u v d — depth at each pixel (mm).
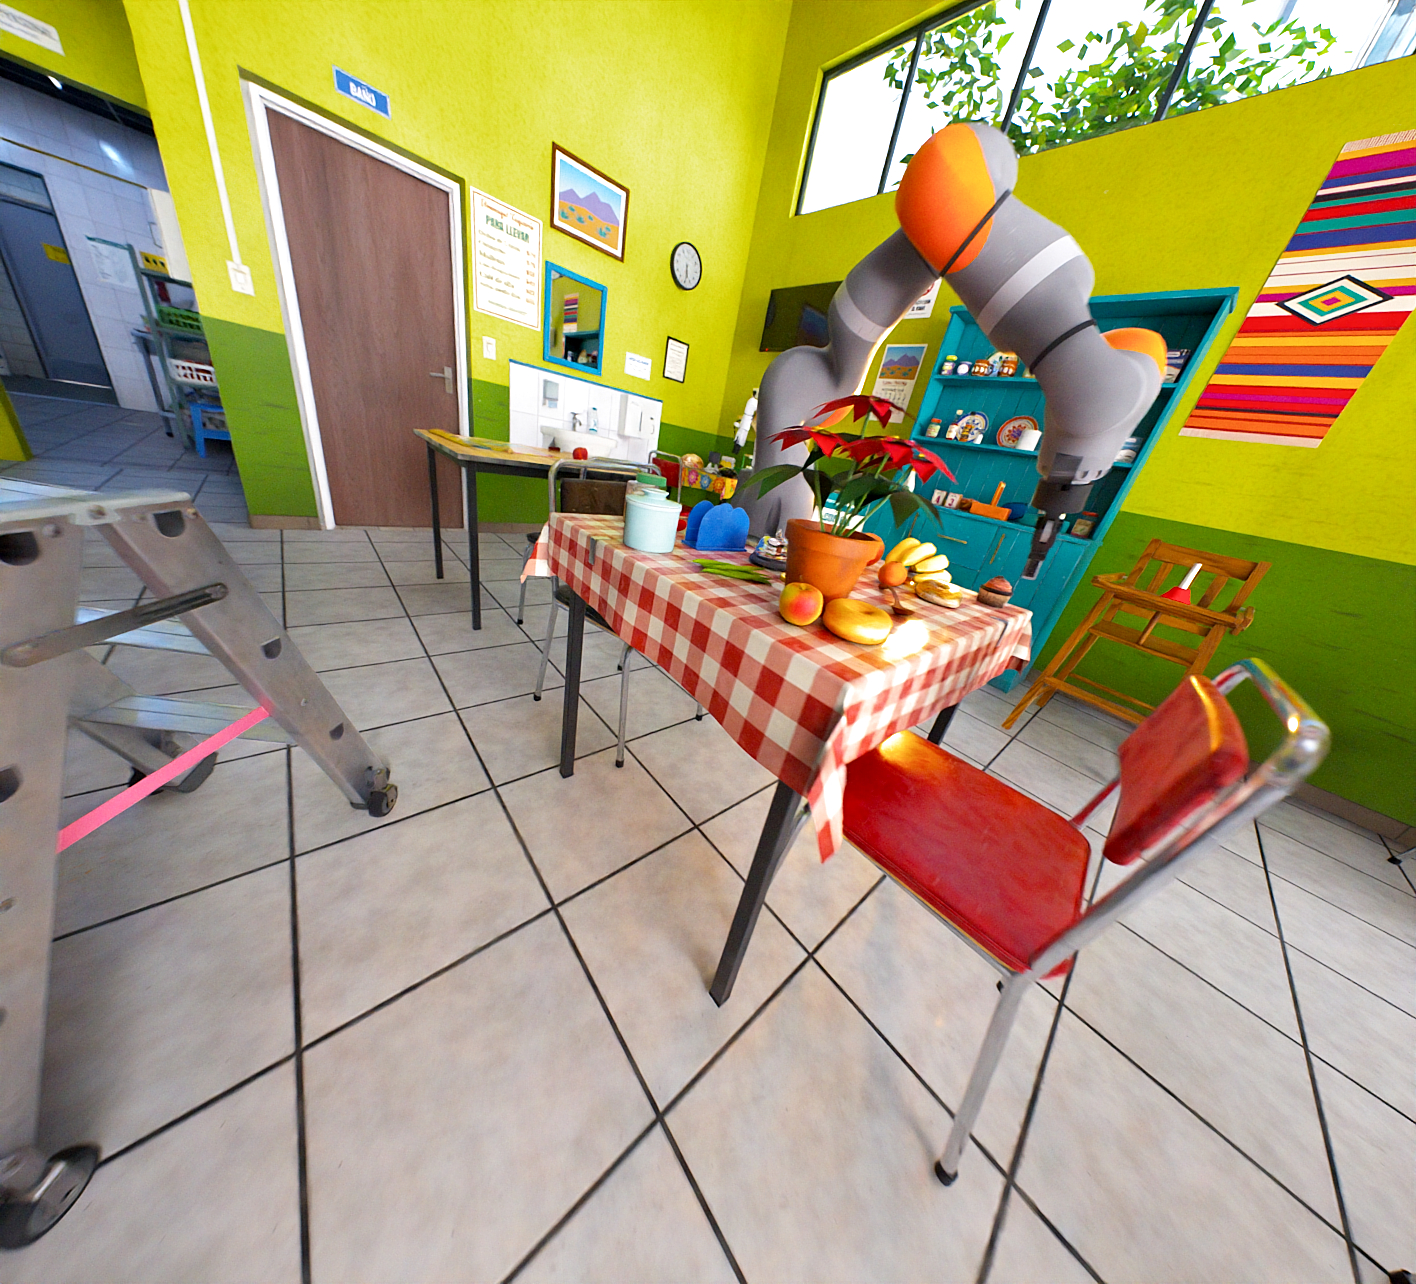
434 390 2860
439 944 821
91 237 4632
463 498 3215
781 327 3446
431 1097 643
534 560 999
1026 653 1015
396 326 2618
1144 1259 633
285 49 1953
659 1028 770
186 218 1971
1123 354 598
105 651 1367
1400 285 1634
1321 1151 792
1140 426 2176
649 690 1765
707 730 1595
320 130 2139
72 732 1083
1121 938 1123
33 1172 467
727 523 921
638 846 1097
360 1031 693
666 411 3914
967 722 2041
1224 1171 740
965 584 2498
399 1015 719
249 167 2020
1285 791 372
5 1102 469
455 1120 627
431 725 1346
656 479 904
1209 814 410
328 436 2627
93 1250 489
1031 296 627
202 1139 571
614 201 2992
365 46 2086
